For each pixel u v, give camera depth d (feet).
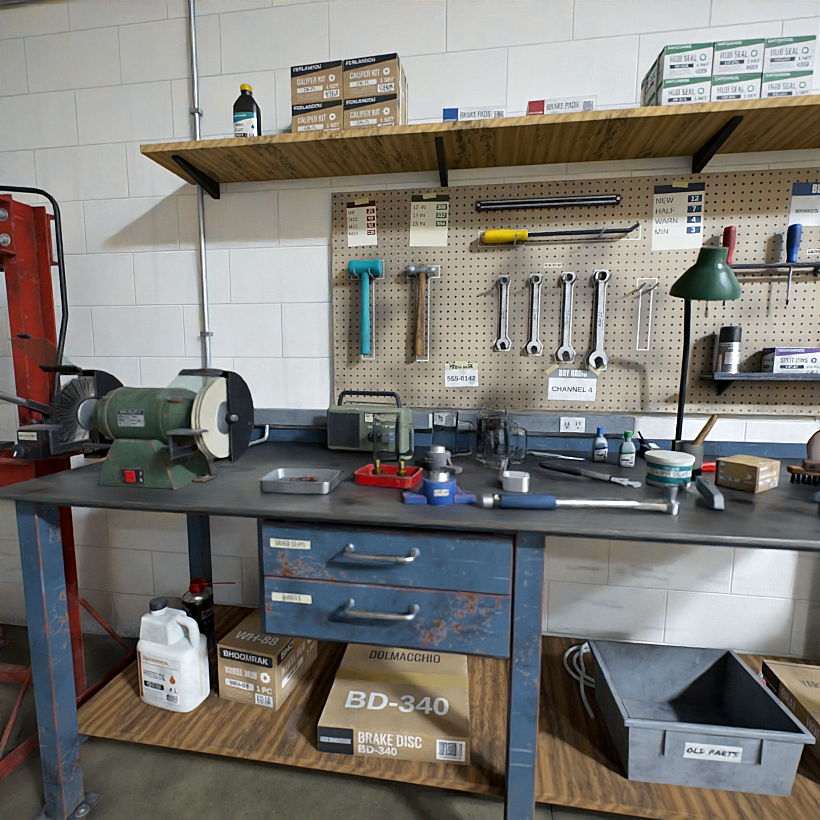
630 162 4.650
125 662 5.577
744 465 3.429
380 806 3.904
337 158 4.655
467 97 4.815
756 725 3.628
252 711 4.030
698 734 3.242
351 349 5.256
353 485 3.542
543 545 2.864
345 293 5.191
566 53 4.625
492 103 4.785
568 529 2.665
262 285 5.399
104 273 5.696
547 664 4.680
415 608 2.984
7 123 5.663
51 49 5.463
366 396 5.293
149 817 3.798
